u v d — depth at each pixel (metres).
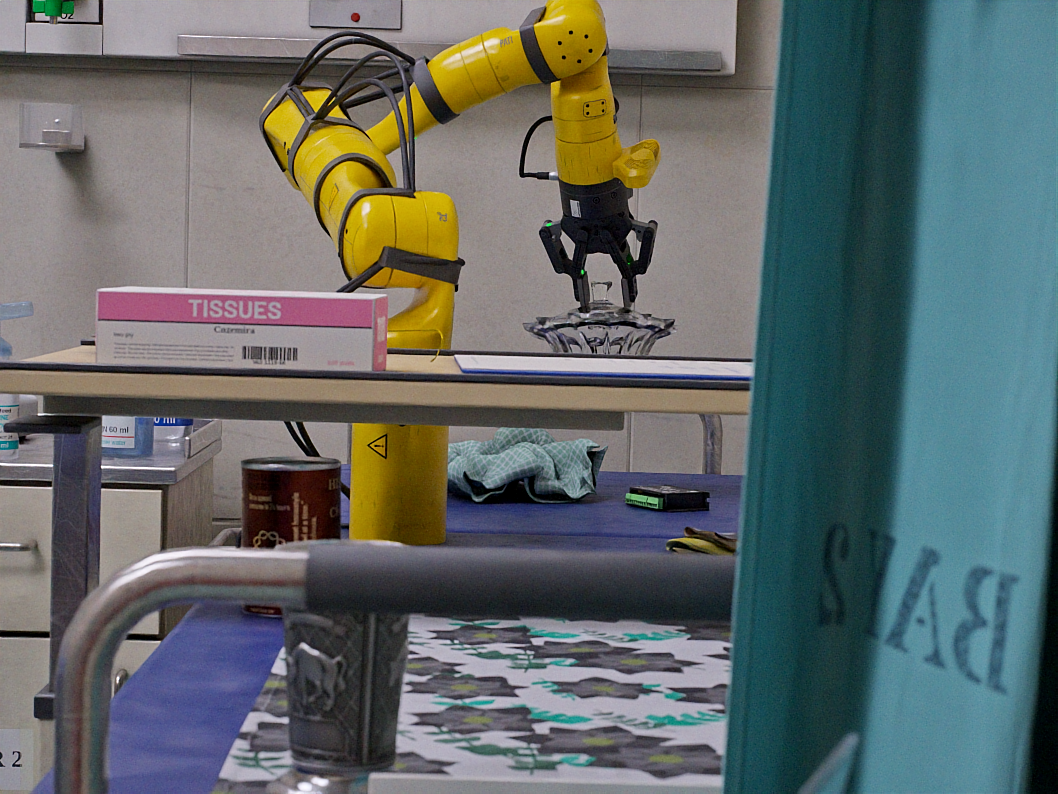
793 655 0.946
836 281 0.939
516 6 3.008
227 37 2.992
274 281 3.075
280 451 3.090
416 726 1.338
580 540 2.219
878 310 0.946
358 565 1.020
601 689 1.465
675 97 3.063
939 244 0.885
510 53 2.461
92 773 1.028
